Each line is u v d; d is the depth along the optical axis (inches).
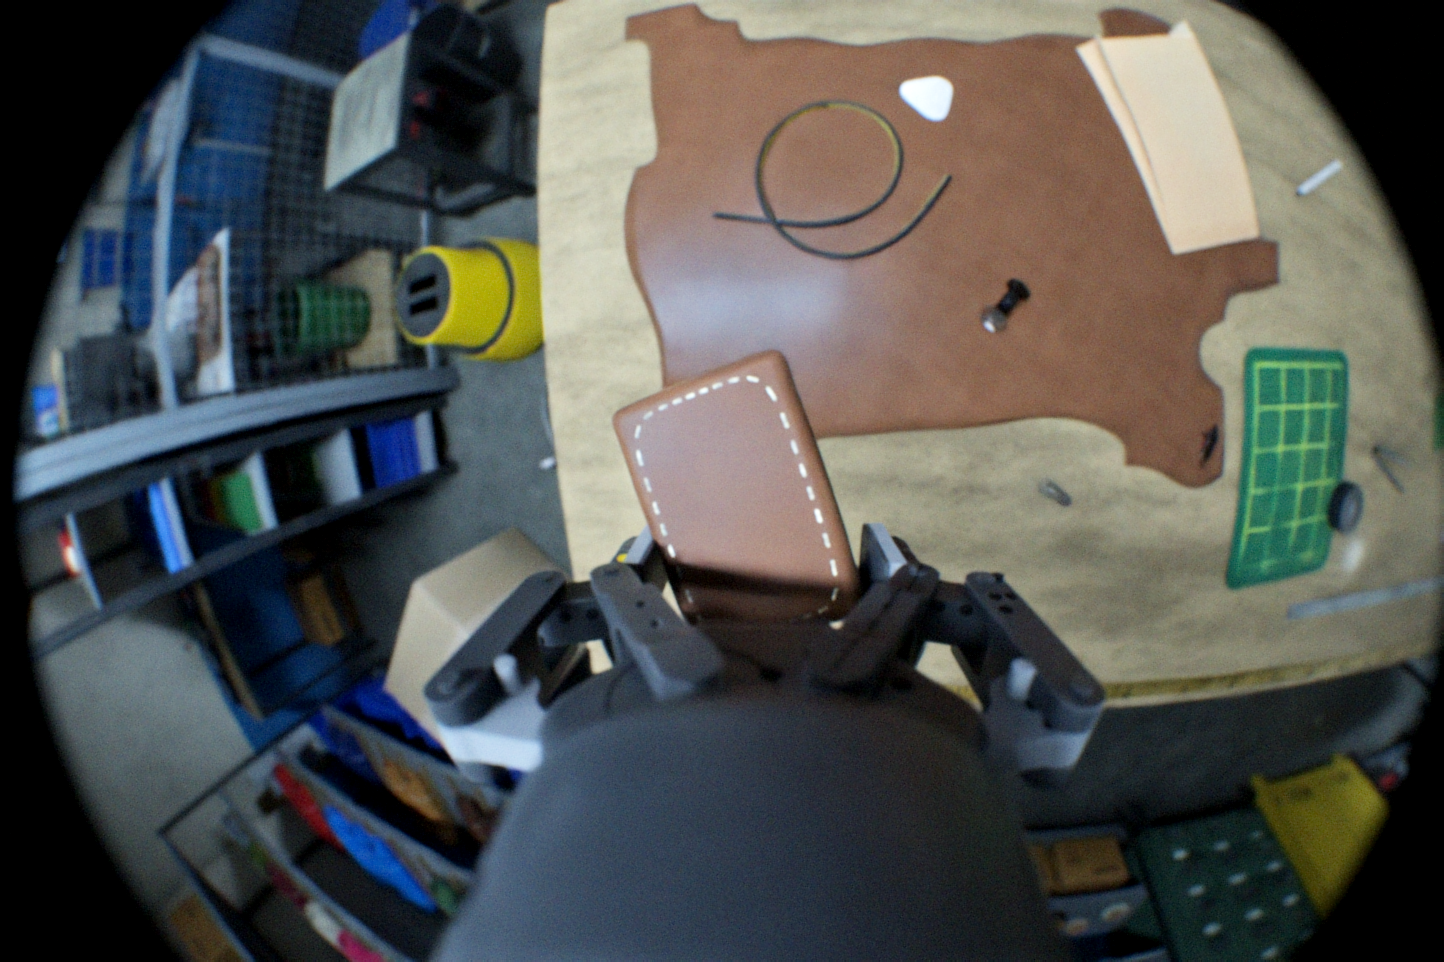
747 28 13.75
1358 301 9.10
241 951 21.55
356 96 27.66
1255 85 7.73
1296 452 12.70
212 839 48.98
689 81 15.05
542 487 63.26
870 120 14.21
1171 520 15.81
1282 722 44.61
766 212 16.02
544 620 4.49
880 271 16.17
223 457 30.53
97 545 36.95
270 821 63.23
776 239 16.67
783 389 5.58
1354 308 9.34
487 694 3.39
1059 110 11.99
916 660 4.71
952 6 11.42
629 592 4.33
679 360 19.10
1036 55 11.30
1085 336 14.81
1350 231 8.09
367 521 76.73
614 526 22.41
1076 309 14.59
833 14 12.78
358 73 26.73
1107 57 9.45
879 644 3.31
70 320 25.95
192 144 38.57
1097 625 18.08
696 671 3.08
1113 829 53.97
